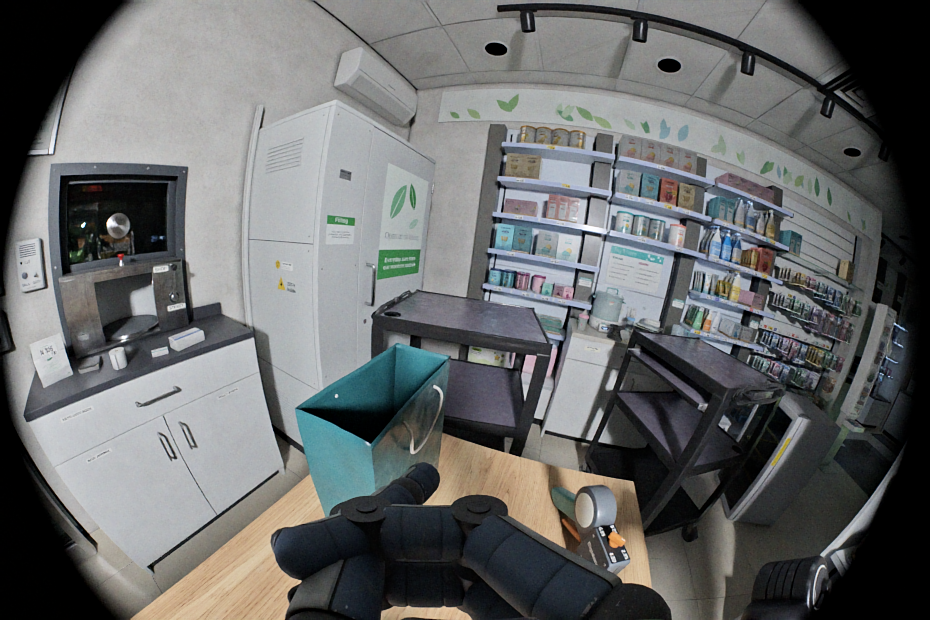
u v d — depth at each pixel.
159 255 0.743
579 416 1.751
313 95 1.191
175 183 0.718
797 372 1.248
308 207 0.922
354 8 0.945
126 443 0.414
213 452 0.771
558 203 1.753
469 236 2.289
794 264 1.240
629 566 0.300
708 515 1.028
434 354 0.457
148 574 0.326
